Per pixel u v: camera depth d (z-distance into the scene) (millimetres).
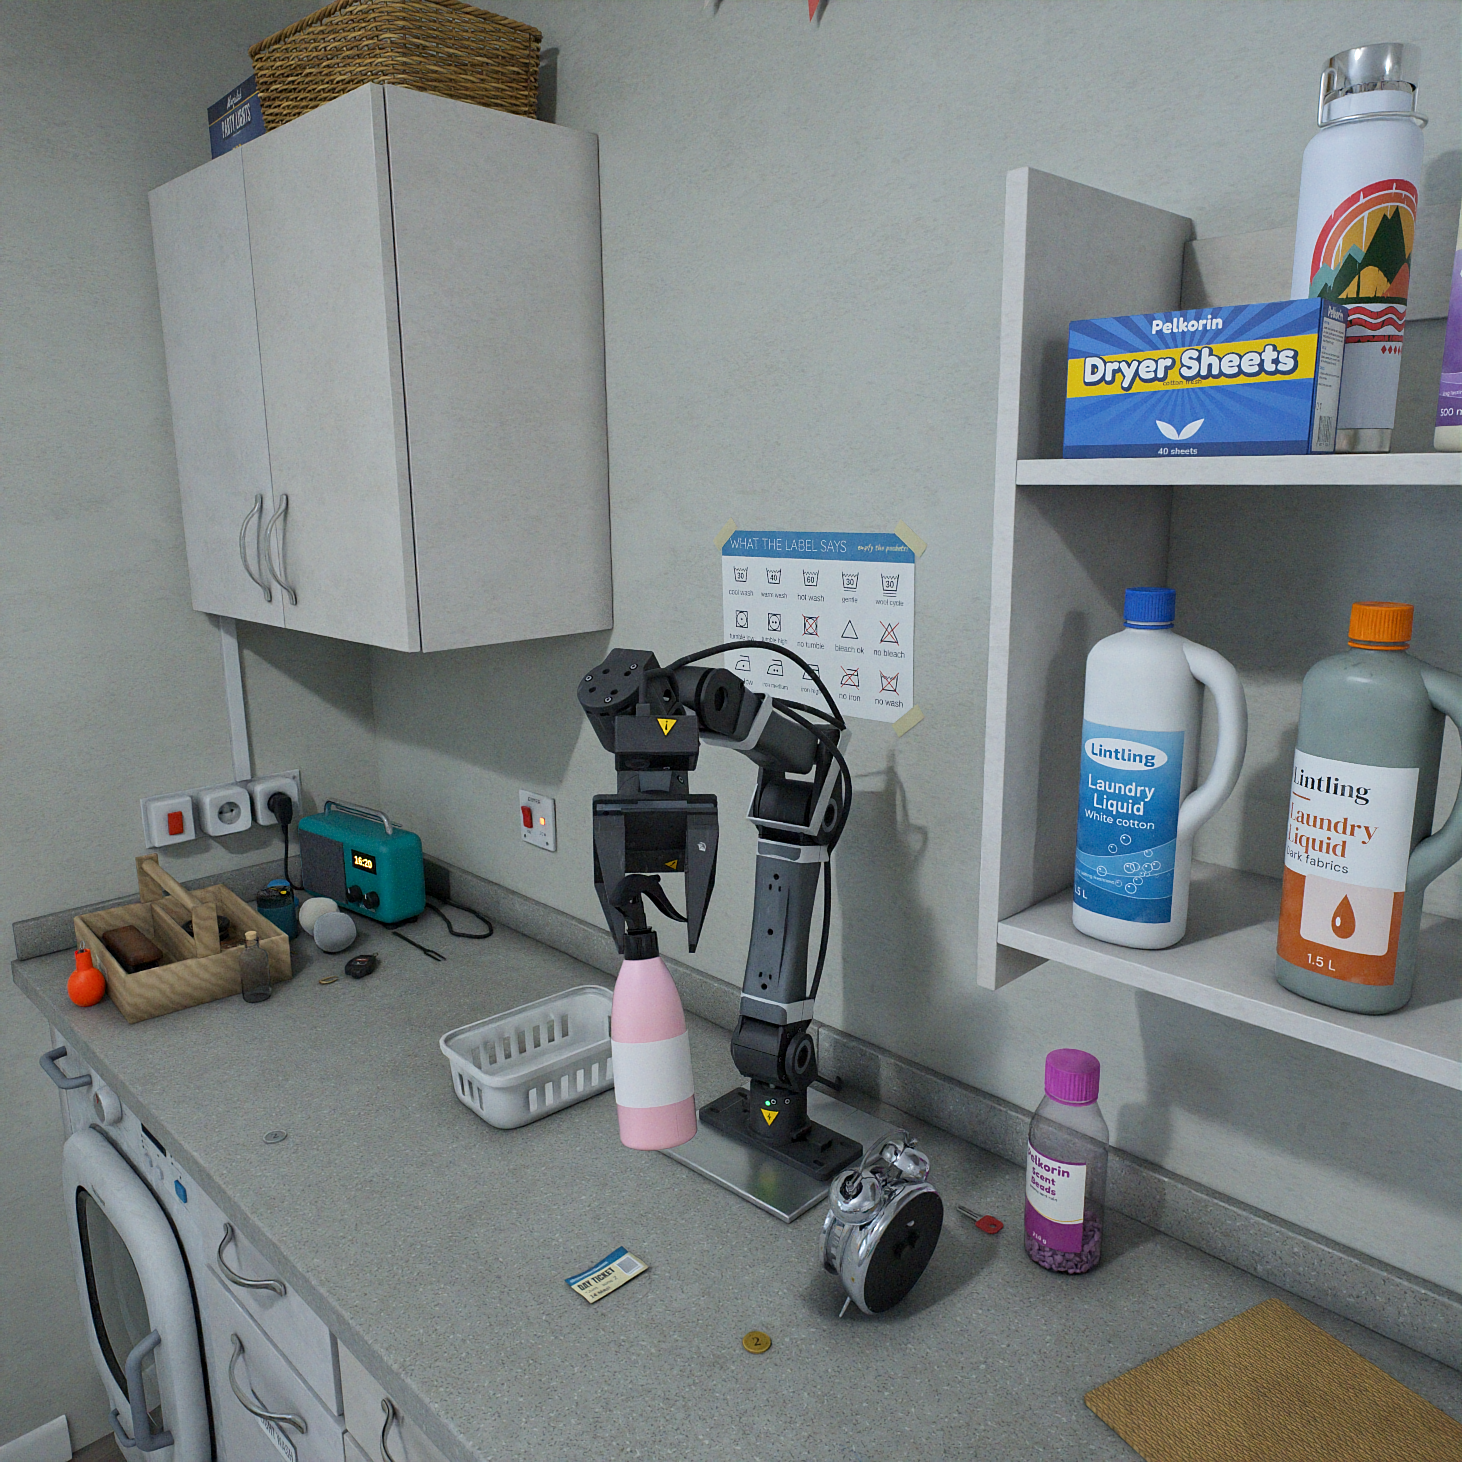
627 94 1474
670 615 1571
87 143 1759
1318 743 768
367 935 1930
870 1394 961
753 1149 1294
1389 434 809
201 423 1787
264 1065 1507
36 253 1734
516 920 1935
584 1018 1554
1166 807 858
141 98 1801
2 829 1813
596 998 1549
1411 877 752
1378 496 936
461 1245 1151
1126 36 1021
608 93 1499
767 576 1429
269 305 1563
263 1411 1261
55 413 1781
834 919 1441
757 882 1270
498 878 1994
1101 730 872
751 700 1109
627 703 950
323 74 1473
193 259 1714
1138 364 807
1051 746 965
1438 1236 991
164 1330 1521
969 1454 901
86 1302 1822
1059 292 875
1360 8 892
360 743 2217
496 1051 1472
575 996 1547
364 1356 1038
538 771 1856
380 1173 1271
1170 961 866
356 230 1373
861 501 1309
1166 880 870
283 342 1550
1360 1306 1028
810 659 1399
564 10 1533
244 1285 1233
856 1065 1425
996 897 942
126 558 1881
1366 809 750
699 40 1374
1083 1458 896
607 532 1628
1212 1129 1124
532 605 1557
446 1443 941
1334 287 787
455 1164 1287
